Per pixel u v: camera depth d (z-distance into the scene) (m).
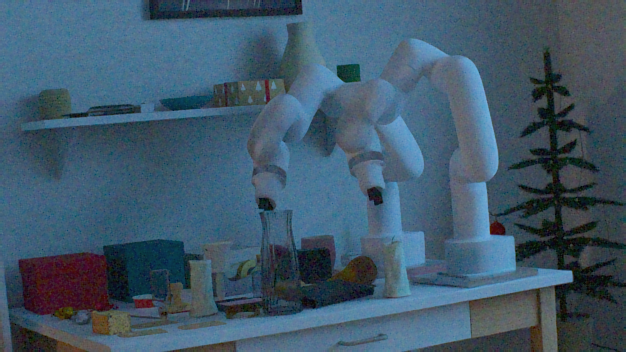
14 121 2.891
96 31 2.993
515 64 3.631
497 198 3.596
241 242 3.188
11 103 2.887
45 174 2.929
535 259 3.668
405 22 3.438
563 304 3.335
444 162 3.502
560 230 3.327
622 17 3.477
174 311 2.616
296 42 3.142
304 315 2.466
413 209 3.449
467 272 2.749
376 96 2.680
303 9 3.279
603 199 3.616
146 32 3.058
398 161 2.943
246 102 3.024
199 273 2.543
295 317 2.449
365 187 2.680
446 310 2.663
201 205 3.133
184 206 3.110
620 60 3.502
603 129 3.591
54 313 2.734
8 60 2.882
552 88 3.285
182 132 3.107
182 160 3.107
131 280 2.835
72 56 2.963
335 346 2.526
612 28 3.517
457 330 2.678
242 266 2.879
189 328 2.390
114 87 3.017
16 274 2.892
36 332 2.763
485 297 2.671
